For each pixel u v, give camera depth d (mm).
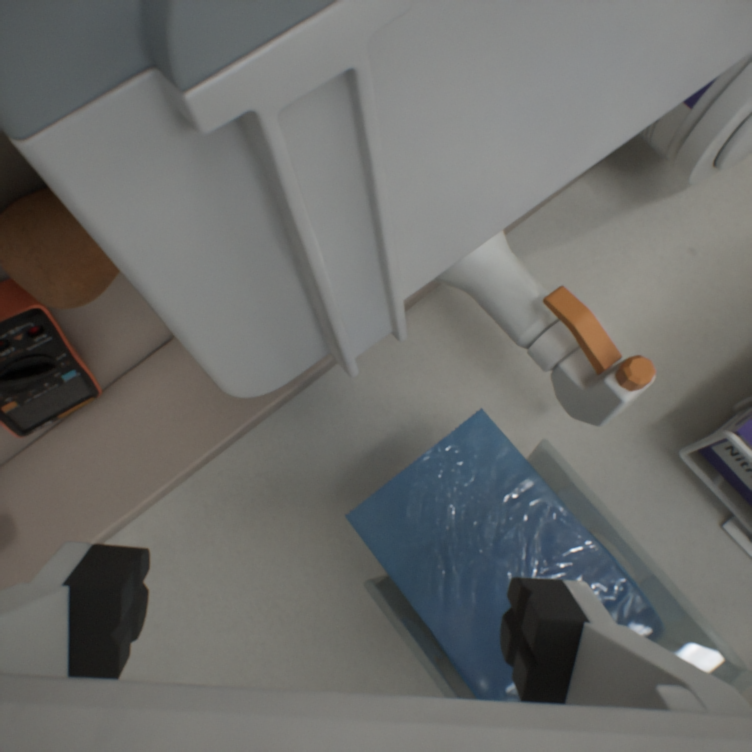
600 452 477
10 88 73
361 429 500
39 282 305
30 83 74
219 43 77
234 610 475
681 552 455
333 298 134
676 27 155
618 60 149
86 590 103
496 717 74
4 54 70
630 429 479
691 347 490
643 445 475
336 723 69
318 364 495
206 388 500
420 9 102
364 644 460
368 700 74
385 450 494
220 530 491
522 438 486
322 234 121
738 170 522
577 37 133
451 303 518
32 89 75
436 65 113
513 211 172
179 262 109
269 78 85
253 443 506
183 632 475
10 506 492
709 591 446
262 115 89
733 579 447
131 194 93
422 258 160
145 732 65
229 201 106
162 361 509
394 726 70
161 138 90
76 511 486
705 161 429
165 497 502
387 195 120
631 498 467
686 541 456
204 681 465
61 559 109
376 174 113
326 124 101
